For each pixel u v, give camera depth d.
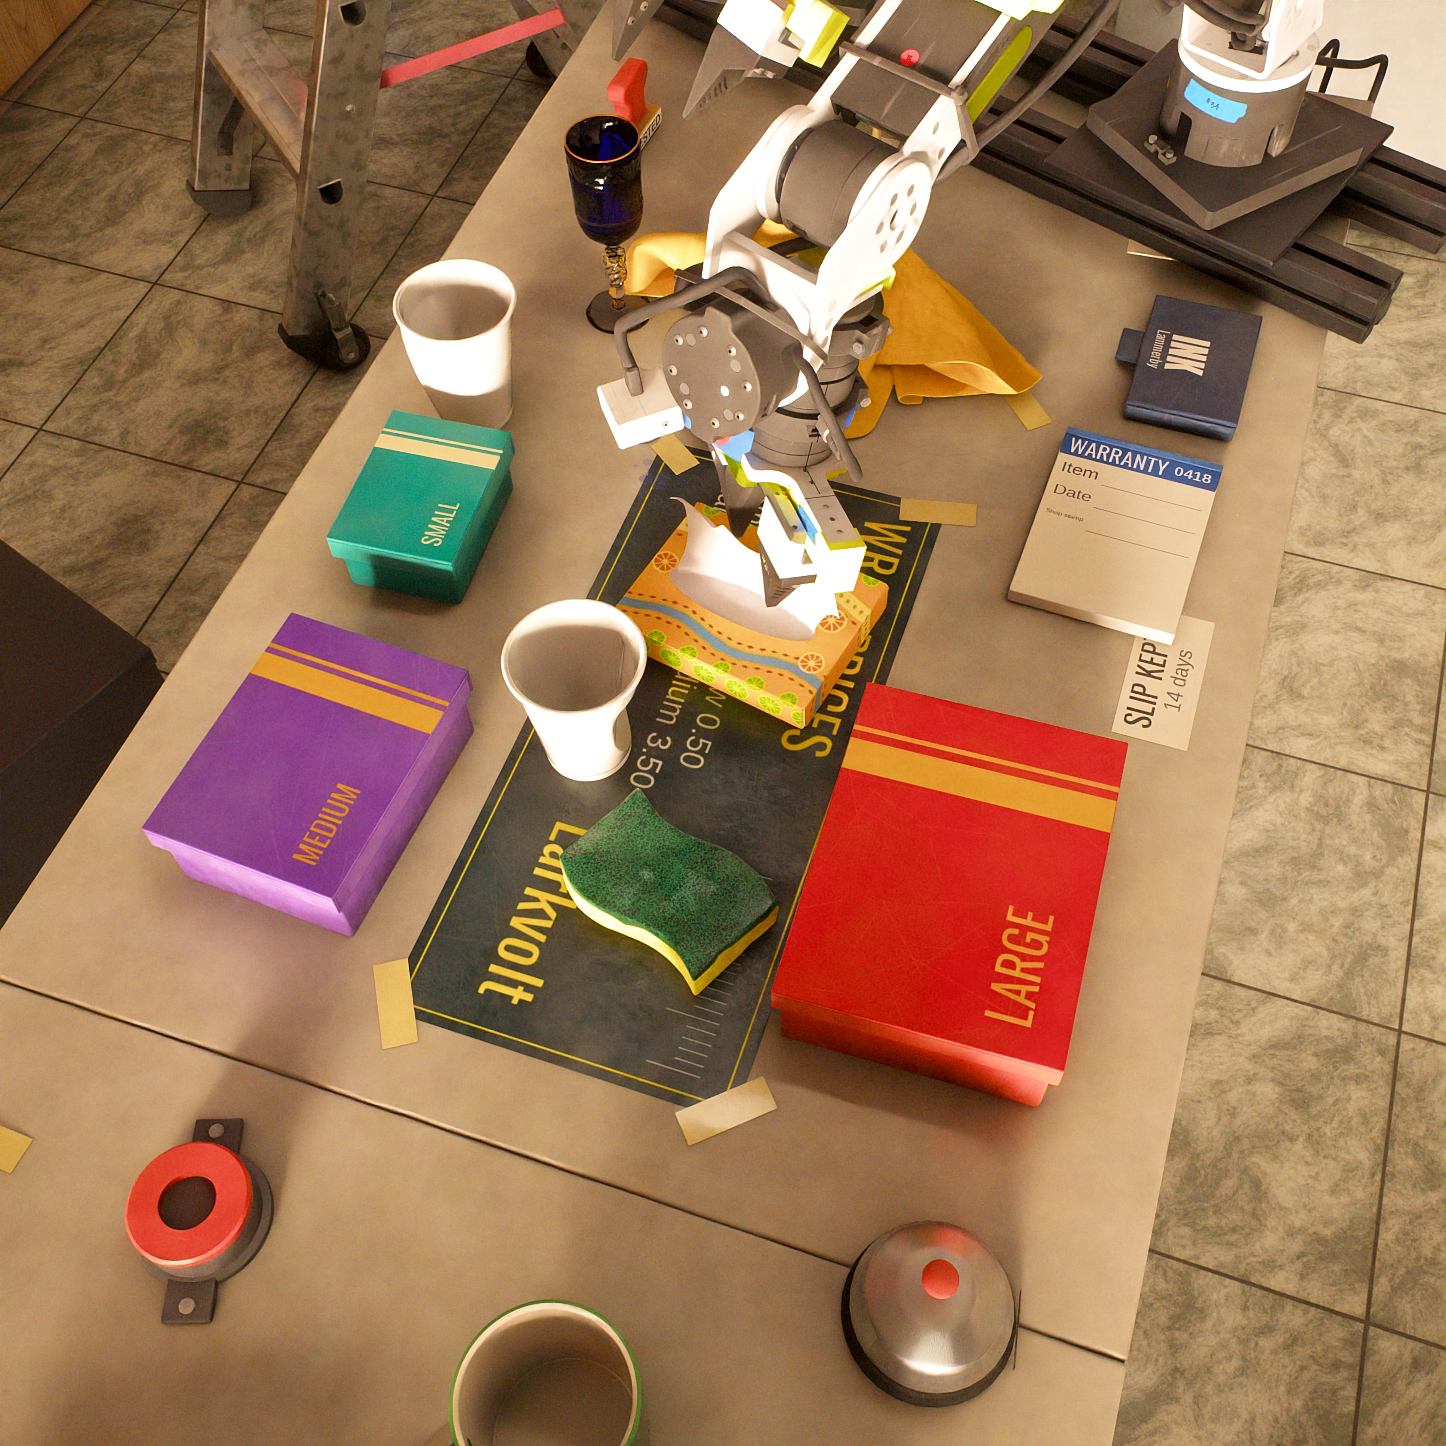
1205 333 1.105
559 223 1.209
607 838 0.882
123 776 0.941
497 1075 0.835
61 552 2.235
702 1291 0.772
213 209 2.595
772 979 0.862
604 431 1.089
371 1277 0.779
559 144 1.261
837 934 0.806
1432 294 2.476
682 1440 0.736
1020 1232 0.785
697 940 0.846
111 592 2.195
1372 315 1.098
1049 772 0.857
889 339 1.117
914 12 0.765
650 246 1.136
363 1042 0.846
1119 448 1.058
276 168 2.694
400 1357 0.758
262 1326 0.767
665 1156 0.809
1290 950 1.868
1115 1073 0.830
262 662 0.913
